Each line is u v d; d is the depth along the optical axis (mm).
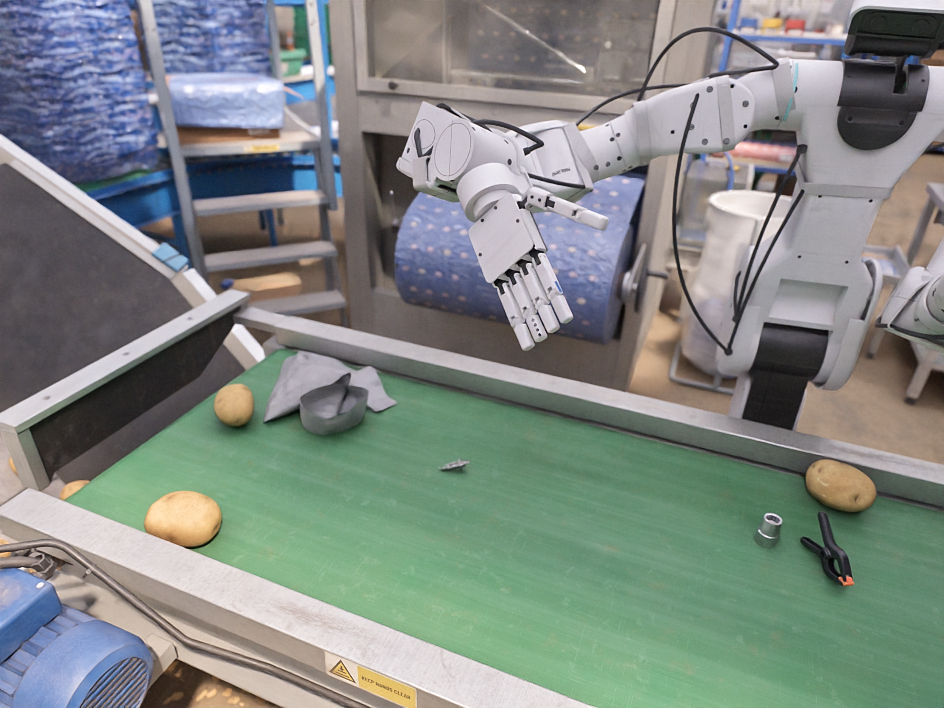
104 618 982
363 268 2840
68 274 1688
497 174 758
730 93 955
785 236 1118
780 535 993
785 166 4375
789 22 4161
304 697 883
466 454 1143
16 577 745
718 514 1029
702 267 2795
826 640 832
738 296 1180
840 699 762
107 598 1014
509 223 740
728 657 807
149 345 1275
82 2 2911
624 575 915
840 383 1177
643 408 1198
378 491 1052
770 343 1184
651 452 1164
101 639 727
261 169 3841
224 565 846
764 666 797
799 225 1058
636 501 1050
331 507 1017
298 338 1433
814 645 825
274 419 1217
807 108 955
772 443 1117
